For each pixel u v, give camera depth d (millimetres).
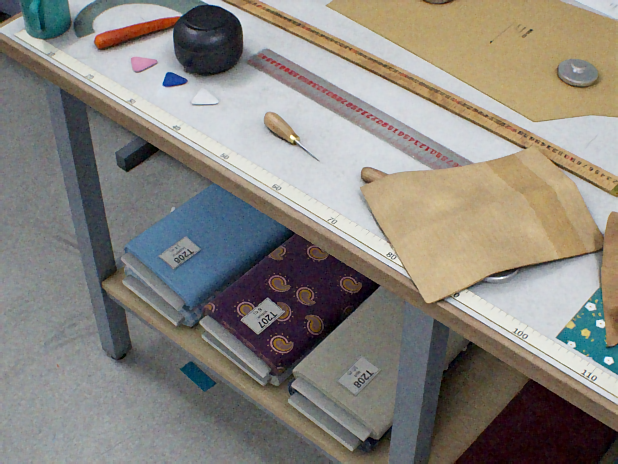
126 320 2284
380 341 1891
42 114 2966
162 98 1569
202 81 1599
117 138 2893
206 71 1590
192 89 1585
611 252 1323
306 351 1947
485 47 1675
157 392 2294
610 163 1484
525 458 1800
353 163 1471
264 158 1476
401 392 1588
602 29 1725
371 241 1364
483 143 1508
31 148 2860
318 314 1974
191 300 1996
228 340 1928
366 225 1386
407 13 1739
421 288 1305
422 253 1338
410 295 1321
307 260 2045
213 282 2028
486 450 1811
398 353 1880
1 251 2583
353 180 1447
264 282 1997
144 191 2743
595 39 1703
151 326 2109
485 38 1693
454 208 1374
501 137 1518
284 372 1949
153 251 2041
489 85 1604
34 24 1618
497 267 1301
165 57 1643
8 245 2598
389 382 1840
